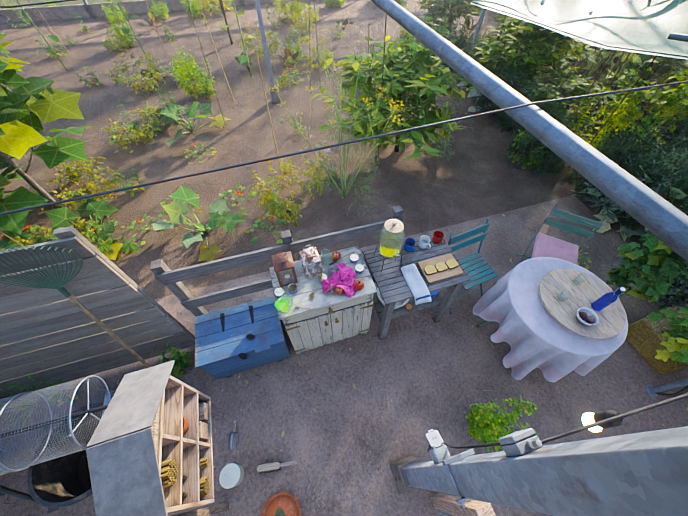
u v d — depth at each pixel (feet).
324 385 8.486
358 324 8.398
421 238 8.145
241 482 7.182
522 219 12.372
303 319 7.093
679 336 7.117
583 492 1.641
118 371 8.693
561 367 7.035
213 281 10.526
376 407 8.155
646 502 1.306
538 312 7.073
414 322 9.636
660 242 7.915
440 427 7.883
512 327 7.227
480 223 12.230
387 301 7.159
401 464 6.759
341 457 7.483
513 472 2.273
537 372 8.731
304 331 7.635
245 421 7.942
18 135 9.831
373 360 8.908
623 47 7.634
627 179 1.203
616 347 6.574
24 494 6.321
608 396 8.363
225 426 7.872
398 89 10.787
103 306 6.453
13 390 7.911
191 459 5.183
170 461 4.424
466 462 3.159
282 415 8.029
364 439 7.714
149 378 4.642
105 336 7.299
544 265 7.877
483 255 11.260
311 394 8.344
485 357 8.980
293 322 7.054
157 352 8.660
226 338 7.744
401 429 7.850
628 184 1.190
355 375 8.650
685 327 7.068
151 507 3.733
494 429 6.258
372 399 8.272
